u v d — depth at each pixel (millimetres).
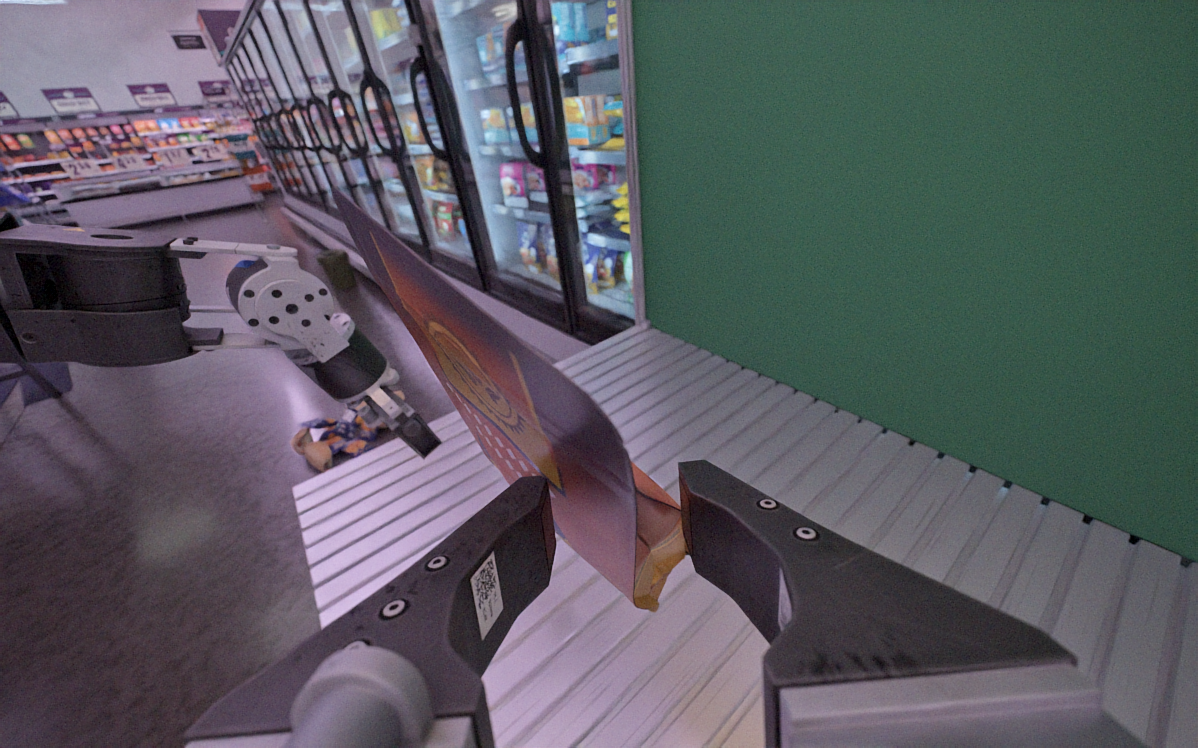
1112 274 426
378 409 372
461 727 58
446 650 70
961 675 58
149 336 269
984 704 54
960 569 493
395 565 562
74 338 254
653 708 399
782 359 783
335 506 650
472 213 2053
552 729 393
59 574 1510
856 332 654
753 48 601
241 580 1420
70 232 258
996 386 541
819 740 53
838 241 619
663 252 910
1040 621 430
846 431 695
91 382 2761
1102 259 427
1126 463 475
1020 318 495
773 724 61
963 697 55
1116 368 451
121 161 8140
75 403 2546
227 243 300
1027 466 550
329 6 2289
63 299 253
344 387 358
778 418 723
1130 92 374
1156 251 398
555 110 1306
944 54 454
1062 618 430
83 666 1230
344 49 2391
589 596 495
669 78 725
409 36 1687
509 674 435
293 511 1657
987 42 427
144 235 281
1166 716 363
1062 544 494
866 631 65
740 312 814
